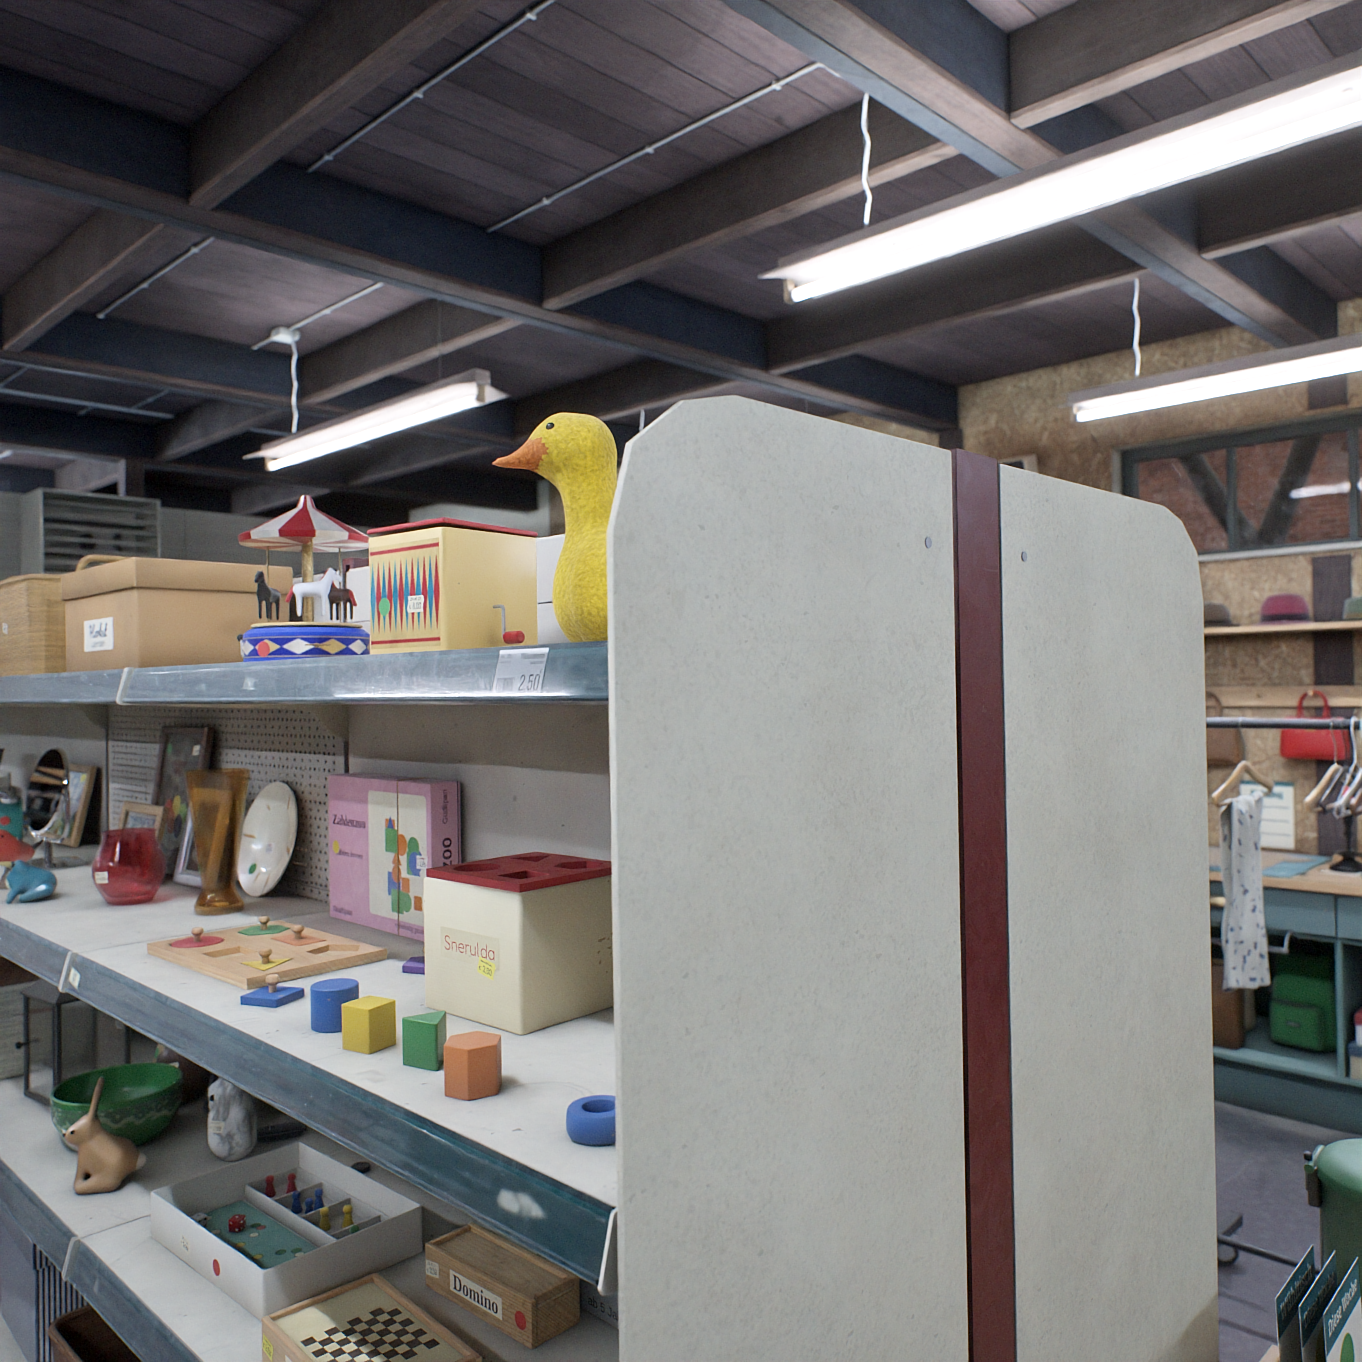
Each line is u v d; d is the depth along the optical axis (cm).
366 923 150.5
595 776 125.3
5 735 286.2
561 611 92.8
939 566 91.7
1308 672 451.0
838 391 490.6
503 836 137.4
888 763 85.9
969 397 557.7
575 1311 117.2
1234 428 471.9
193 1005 113.9
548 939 104.7
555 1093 87.6
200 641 158.3
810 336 440.7
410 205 338.5
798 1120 77.3
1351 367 341.8
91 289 349.9
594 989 109.0
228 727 192.7
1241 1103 417.1
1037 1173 101.5
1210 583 477.4
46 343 420.9
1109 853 113.6
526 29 250.4
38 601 182.4
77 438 585.0
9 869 184.9
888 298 415.1
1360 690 436.5
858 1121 82.3
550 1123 81.6
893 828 86.2
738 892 73.4
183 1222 131.4
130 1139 154.5
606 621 90.6
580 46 257.4
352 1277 126.0
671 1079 68.7
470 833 142.3
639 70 267.9
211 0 238.0
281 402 489.1
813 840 79.1
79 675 156.8
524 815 134.4
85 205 336.9
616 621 66.2
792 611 77.9
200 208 292.9
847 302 428.1
